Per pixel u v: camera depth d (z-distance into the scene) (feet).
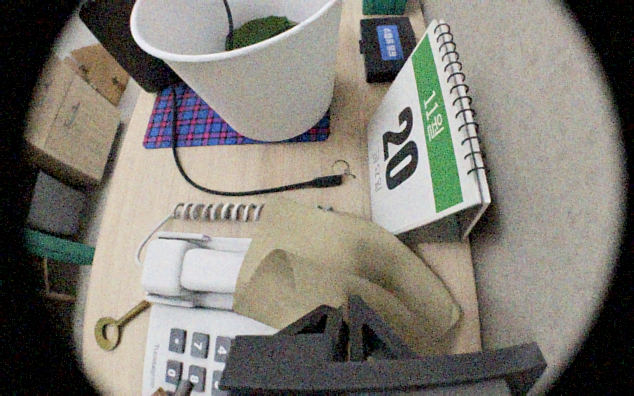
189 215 0.899
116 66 4.757
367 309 0.365
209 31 0.908
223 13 0.906
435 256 0.782
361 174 0.896
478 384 0.189
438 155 0.515
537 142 0.489
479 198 0.408
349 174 0.895
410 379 0.199
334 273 0.440
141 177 0.972
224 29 0.949
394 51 0.997
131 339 0.767
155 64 0.992
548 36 0.421
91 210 4.138
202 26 0.876
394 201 0.688
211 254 0.655
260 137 0.933
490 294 0.674
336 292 0.375
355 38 1.119
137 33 0.574
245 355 0.240
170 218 0.902
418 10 1.156
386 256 0.660
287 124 0.859
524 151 0.533
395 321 0.536
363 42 1.029
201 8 0.840
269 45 0.512
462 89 0.481
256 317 0.574
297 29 0.516
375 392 0.201
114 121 4.413
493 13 0.598
